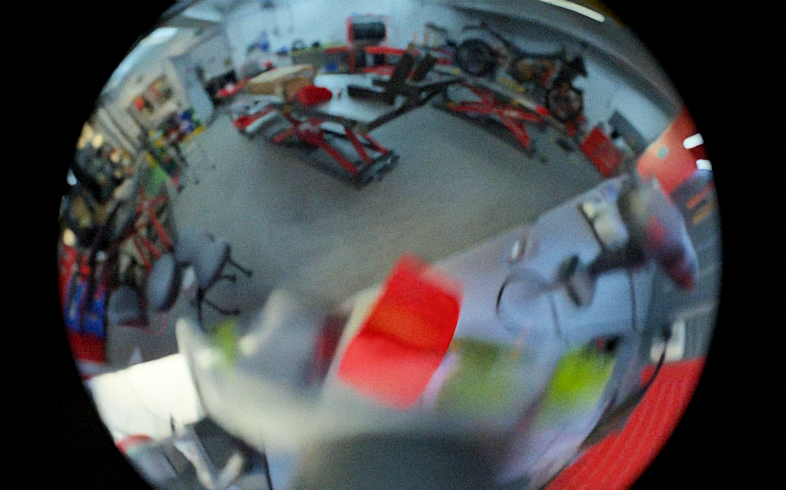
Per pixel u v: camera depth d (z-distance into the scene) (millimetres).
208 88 2482
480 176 1710
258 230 1329
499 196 1612
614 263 142
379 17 2000
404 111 874
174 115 1752
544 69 1013
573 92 1033
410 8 2009
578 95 1009
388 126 2015
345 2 1586
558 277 235
